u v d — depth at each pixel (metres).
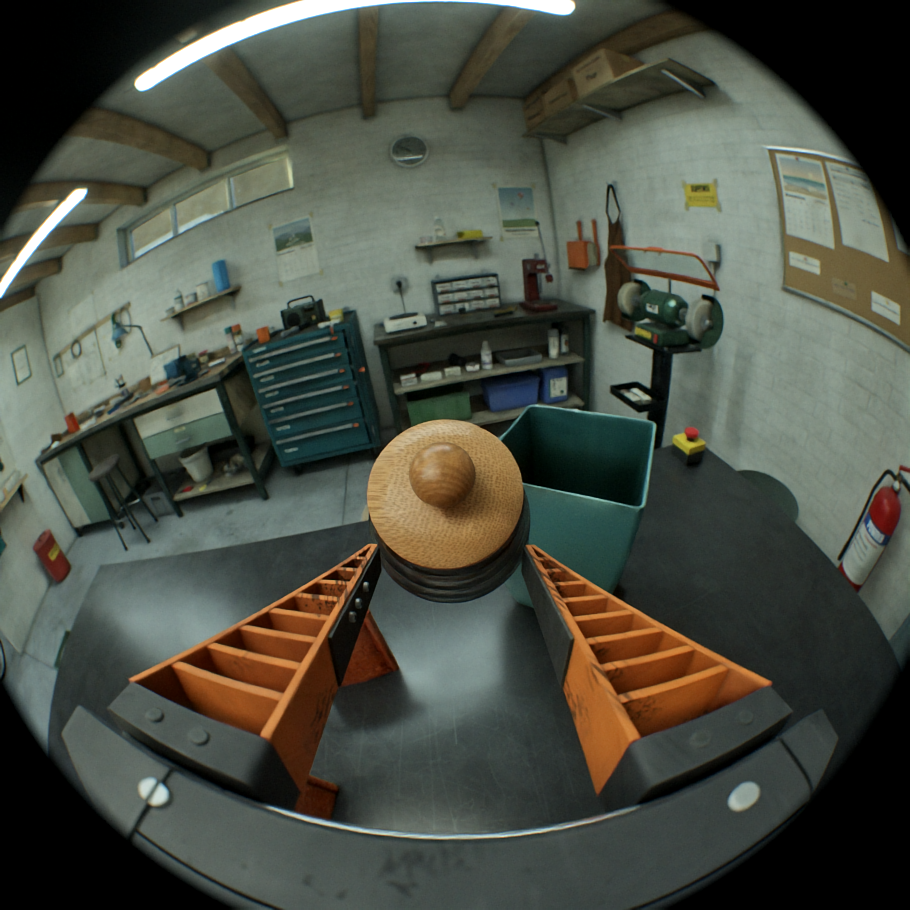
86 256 1.474
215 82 0.668
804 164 0.351
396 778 0.335
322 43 0.698
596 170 1.538
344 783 0.325
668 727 0.059
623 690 0.069
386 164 1.884
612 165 1.387
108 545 1.911
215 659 0.069
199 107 0.828
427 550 0.120
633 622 0.091
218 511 2.174
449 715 0.418
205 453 2.231
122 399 1.855
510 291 2.502
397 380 2.353
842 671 0.221
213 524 2.051
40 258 0.980
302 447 2.277
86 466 1.773
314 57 0.814
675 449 0.840
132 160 0.916
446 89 1.527
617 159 1.322
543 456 0.589
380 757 0.364
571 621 0.091
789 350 0.826
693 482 0.750
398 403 2.785
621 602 0.098
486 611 0.570
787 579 0.446
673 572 0.556
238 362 2.035
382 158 1.855
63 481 1.736
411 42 0.860
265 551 0.754
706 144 0.742
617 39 0.610
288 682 0.069
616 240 1.607
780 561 0.487
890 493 0.377
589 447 0.538
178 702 0.055
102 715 0.307
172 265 1.857
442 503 0.111
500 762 0.345
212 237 1.856
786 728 0.220
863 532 0.478
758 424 1.075
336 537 0.775
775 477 1.013
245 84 0.740
